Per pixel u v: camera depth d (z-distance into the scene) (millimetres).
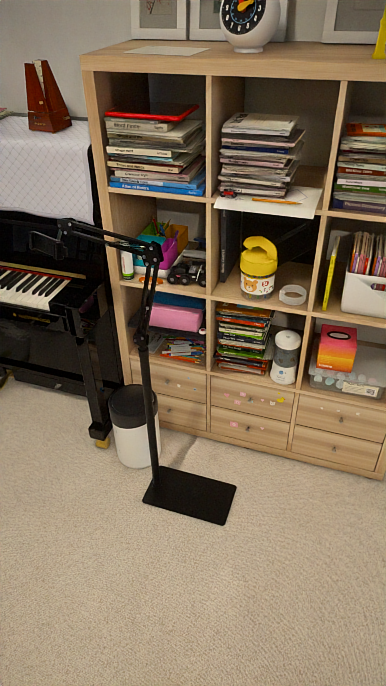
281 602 1628
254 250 1673
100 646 1534
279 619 1586
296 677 1457
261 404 1961
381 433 1848
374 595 1640
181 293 1766
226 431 2123
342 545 1782
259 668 1477
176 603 1632
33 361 2348
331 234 1882
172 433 2223
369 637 1539
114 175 1589
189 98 1758
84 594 1662
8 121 1865
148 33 1611
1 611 1624
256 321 1793
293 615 1595
